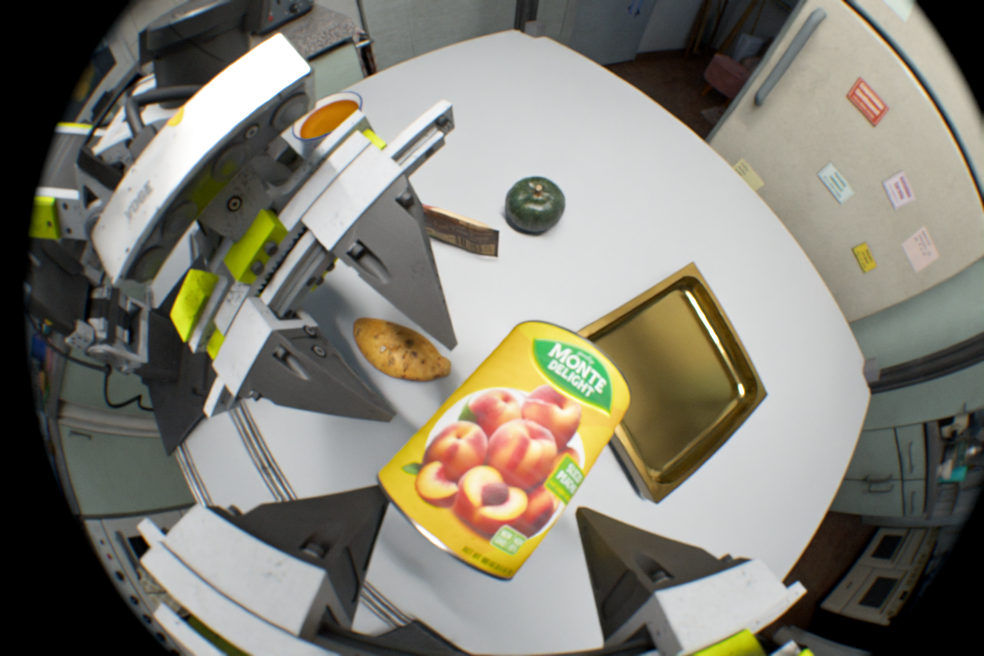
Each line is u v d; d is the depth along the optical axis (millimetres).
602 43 1575
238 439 246
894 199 230
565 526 264
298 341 108
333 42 380
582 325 336
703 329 331
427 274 117
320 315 310
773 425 316
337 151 98
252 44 353
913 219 203
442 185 379
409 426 285
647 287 360
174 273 294
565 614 224
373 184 101
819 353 361
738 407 297
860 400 341
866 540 767
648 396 300
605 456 293
